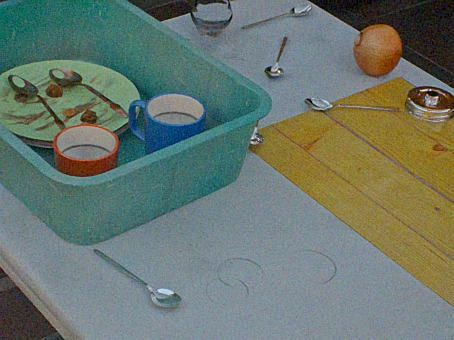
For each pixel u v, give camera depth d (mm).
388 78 1658
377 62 1619
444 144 1521
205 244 1314
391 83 1644
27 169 1280
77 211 1250
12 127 1432
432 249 1333
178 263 1282
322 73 1657
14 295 2300
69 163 1288
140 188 1282
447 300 1260
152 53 1520
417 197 1416
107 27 1584
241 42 1717
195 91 1470
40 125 1459
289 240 1330
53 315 1227
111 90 1535
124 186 1258
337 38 1749
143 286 1246
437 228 1367
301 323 1215
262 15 1795
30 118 1472
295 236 1337
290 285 1264
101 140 1348
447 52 3271
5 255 1288
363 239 1342
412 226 1367
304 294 1254
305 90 1614
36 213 1324
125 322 1197
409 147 1509
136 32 1535
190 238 1321
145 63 1538
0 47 1540
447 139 1531
